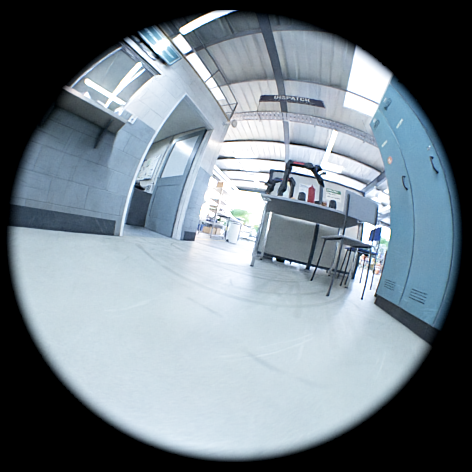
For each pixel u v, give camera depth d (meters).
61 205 0.350
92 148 0.455
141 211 2.246
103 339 0.116
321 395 0.076
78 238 0.479
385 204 4.195
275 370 0.181
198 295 0.502
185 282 0.589
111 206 0.851
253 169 7.370
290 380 0.143
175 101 0.947
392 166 0.395
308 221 1.833
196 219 2.187
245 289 0.687
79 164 0.404
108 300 0.240
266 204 1.306
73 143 0.259
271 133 3.797
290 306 0.549
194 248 1.560
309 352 0.233
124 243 0.851
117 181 0.836
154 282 0.483
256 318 0.419
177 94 0.895
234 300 0.534
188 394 0.094
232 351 0.241
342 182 5.016
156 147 2.857
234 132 4.207
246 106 2.708
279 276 1.118
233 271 0.994
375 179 3.077
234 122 1.962
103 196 0.743
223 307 0.457
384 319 0.287
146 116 0.770
